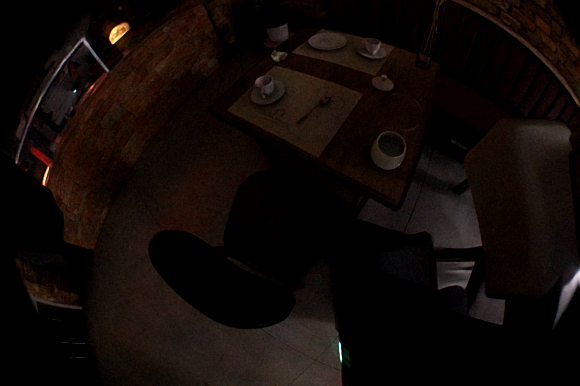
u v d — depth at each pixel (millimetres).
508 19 379
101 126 1115
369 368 106
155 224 1283
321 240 661
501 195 96
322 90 595
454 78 972
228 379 654
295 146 515
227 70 2038
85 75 2102
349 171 461
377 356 118
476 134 783
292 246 667
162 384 496
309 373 678
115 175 1434
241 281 441
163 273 310
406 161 448
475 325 77
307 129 533
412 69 600
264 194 768
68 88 1753
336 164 474
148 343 753
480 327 69
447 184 1094
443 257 772
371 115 525
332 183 1239
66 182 833
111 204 1453
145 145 1694
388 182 433
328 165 476
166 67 1509
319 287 964
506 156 89
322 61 670
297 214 713
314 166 510
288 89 619
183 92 1859
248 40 2104
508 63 552
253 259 666
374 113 527
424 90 546
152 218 1312
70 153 839
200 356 752
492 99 834
